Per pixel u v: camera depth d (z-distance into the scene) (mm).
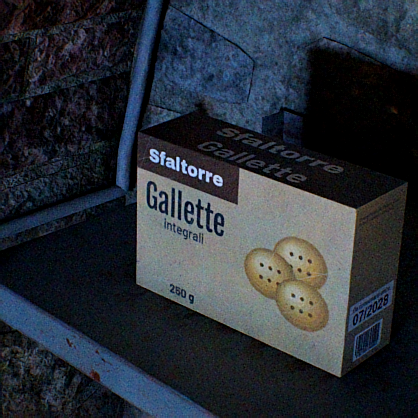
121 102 1318
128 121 1294
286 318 795
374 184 763
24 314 865
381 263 775
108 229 973
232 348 808
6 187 1246
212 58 1205
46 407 1394
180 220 834
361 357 794
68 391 1413
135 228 977
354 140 1097
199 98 1241
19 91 1198
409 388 771
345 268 747
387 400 757
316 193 746
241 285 814
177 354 799
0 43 1145
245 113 1197
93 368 818
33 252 930
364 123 1083
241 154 803
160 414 775
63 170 1295
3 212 1252
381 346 813
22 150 1239
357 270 752
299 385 769
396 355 808
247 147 815
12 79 1178
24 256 923
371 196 745
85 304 857
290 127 1139
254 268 800
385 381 777
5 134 1212
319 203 745
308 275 770
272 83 1158
